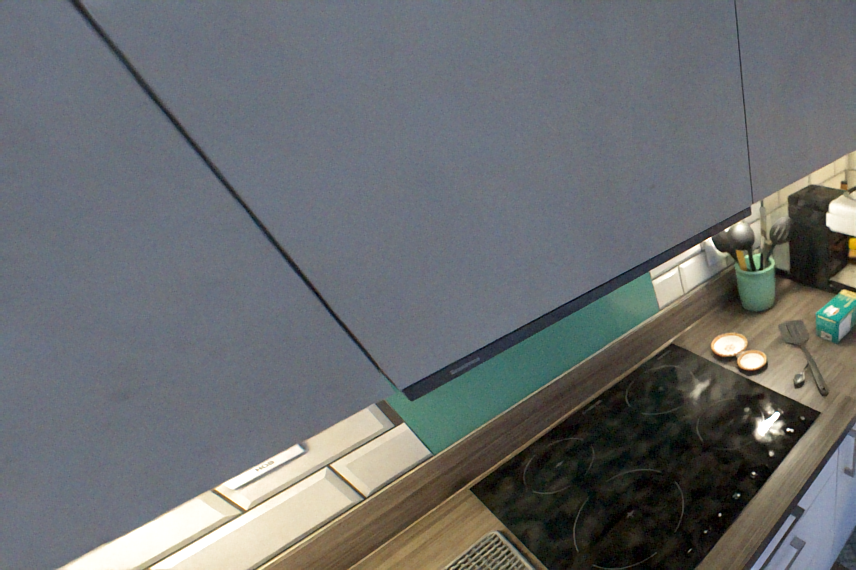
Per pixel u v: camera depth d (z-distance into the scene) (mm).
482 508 884
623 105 552
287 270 357
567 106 496
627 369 1201
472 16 402
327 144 353
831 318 1221
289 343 372
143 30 273
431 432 846
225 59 301
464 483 922
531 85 460
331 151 356
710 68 646
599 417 1066
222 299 334
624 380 1169
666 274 1225
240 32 302
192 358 331
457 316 473
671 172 648
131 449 321
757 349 1259
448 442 879
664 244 682
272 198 338
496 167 457
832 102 946
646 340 1225
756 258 1414
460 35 399
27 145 255
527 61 450
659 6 549
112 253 289
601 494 895
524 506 880
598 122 532
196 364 334
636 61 547
